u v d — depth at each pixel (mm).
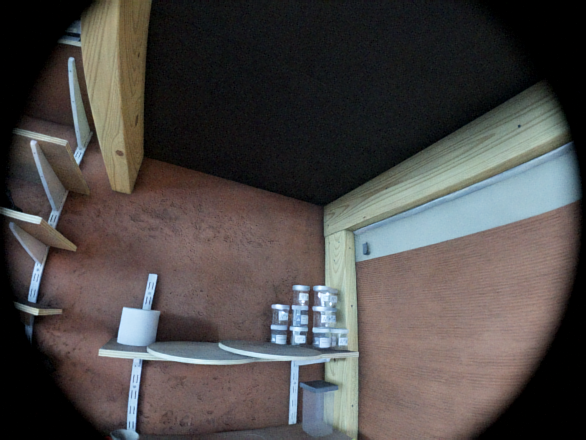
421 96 640
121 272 813
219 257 997
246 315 974
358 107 696
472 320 647
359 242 1141
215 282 957
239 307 969
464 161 701
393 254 955
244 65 587
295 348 813
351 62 566
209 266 965
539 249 538
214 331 900
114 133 574
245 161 975
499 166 619
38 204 739
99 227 823
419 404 708
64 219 768
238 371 891
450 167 740
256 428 851
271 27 497
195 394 801
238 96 679
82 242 783
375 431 812
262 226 1128
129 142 659
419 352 762
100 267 784
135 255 851
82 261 764
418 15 448
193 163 1004
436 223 825
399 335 845
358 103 682
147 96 680
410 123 738
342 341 896
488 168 635
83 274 755
